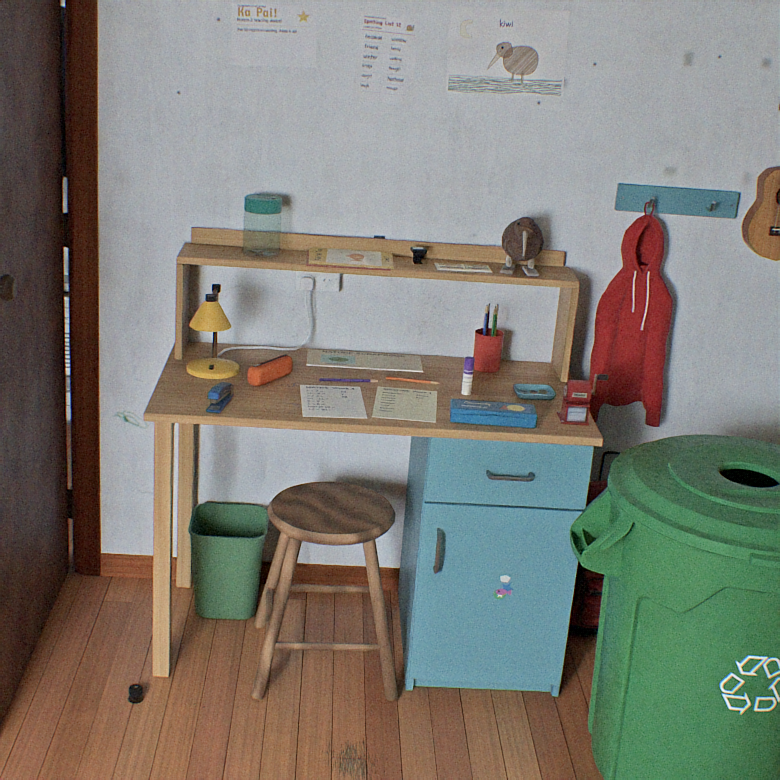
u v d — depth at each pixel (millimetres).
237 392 2912
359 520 2945
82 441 3343
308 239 3160
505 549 2907
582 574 3300
